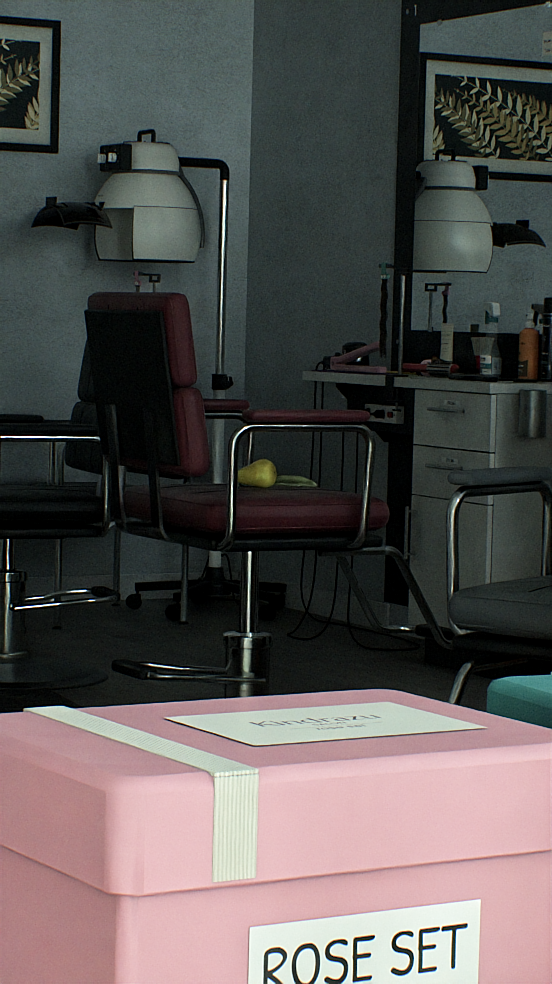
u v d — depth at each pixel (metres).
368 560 8.502
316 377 8.070
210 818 0.781
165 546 9.171
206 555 9.254
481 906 0.845
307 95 8.836
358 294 8.542
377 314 8.433
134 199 8.377
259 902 0.799
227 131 9.164
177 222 8.402
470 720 0.898
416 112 8.150
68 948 0.806
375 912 0.822
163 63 9.022
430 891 0.834
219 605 8.993
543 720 0.965
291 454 8.966
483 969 0.847
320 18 8.750
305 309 8.865
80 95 8.879
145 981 0.779
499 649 4.467
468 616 4.481
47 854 0.806
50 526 6.959
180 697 6.825
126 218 8.715
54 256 8.878
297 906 0.806
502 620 4.440
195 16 9.069
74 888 0.802
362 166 8.509
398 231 8.256
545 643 4.439
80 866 0.787
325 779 0.802
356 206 8.547
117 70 8.939
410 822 0.821
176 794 0.774
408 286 8.205
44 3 8.788
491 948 0.849
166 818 0.773
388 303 8.370
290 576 8.982
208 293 9.177
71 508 6.916
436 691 7.058
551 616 4.379
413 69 8.163
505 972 0.852
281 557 9.039
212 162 8.636
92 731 0.851
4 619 7.076
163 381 5.494
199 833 0.780
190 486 5.812
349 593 7.942
